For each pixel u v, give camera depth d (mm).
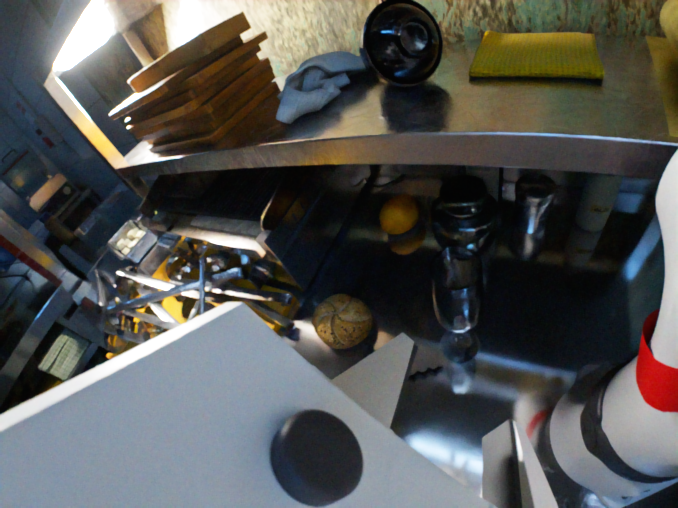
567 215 505
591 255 440
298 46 572
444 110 293
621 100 216
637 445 154
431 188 677
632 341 335
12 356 805
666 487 212
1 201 1907
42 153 2170
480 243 443
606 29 320
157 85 395
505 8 370
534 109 247
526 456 61
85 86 999
